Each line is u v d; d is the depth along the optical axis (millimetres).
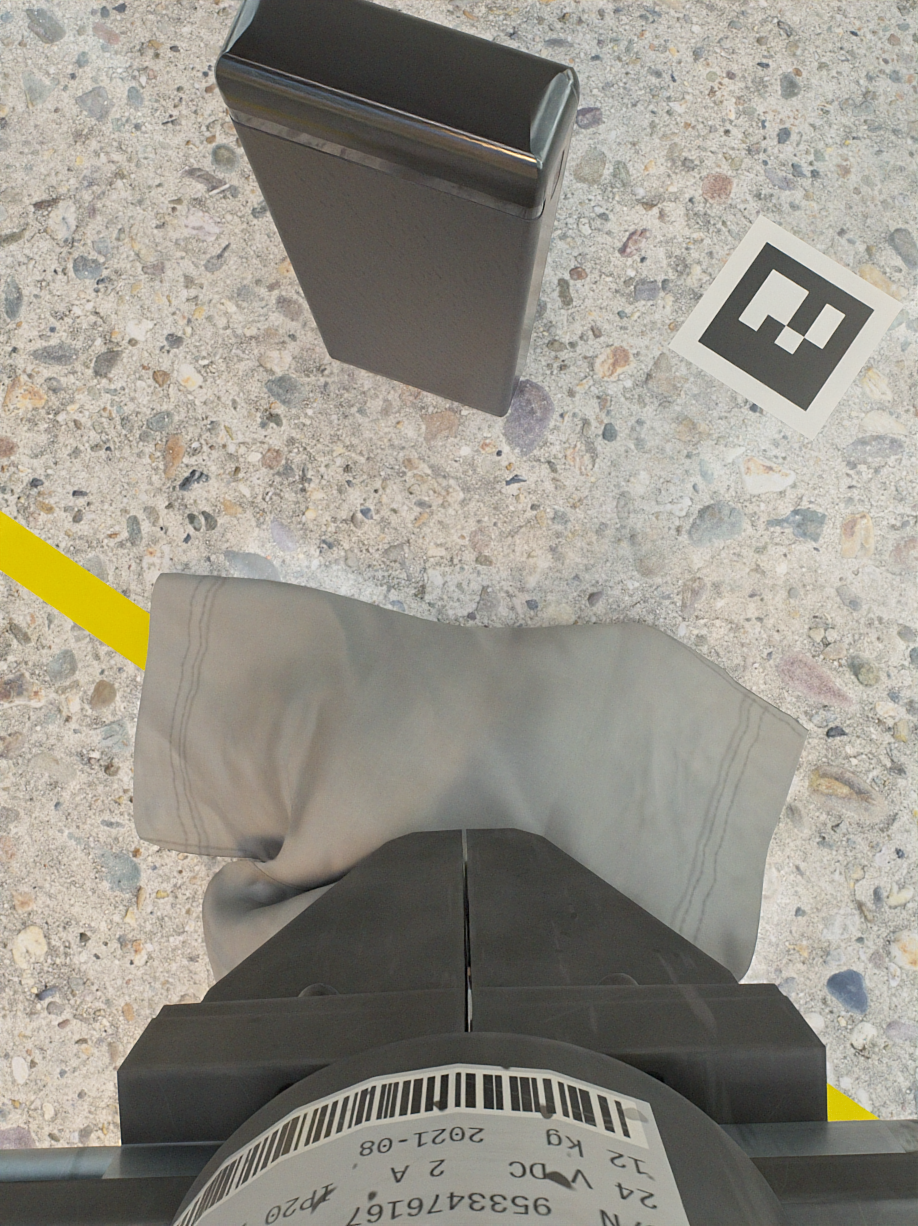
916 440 295
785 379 298
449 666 242
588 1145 53
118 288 307
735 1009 82
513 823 215
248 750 248
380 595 293
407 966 107
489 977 103
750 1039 77
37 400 303
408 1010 85
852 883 279
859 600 289
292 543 295
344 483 297
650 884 239
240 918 241
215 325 305
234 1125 77
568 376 300
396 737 221
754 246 304
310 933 118
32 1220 66
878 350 299
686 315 302
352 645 253
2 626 294
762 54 312
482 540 294
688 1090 76
